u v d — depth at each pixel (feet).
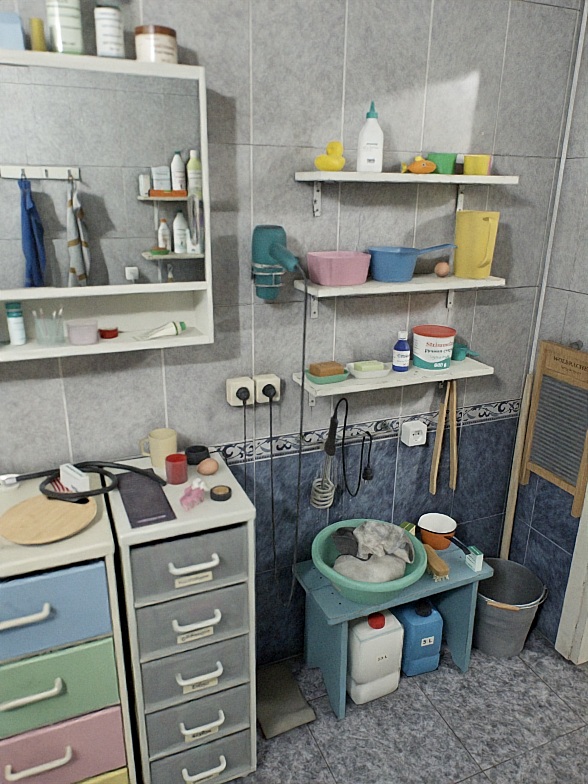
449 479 6.811
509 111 5.614
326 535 6.114
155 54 3.971
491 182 5.142
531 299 6.453
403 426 6.267
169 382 5.128
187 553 4.690
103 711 4.363
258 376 5.405
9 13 3.567
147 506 4.383
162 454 4.947
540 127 5.806
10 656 3.912
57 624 3.974
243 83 4.605
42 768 4.151
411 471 6.543
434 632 6.304
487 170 5.188
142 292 4.319
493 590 7.274
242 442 5.595
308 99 4.840
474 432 6.736
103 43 3.894
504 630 6.563
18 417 4.723
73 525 3.994
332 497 5.963
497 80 5.462
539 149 5.881
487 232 5.347
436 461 6.448
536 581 6.856
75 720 4.286
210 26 4.391
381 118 5.136
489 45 5.322
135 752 5.547
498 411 6.783
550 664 6.654
